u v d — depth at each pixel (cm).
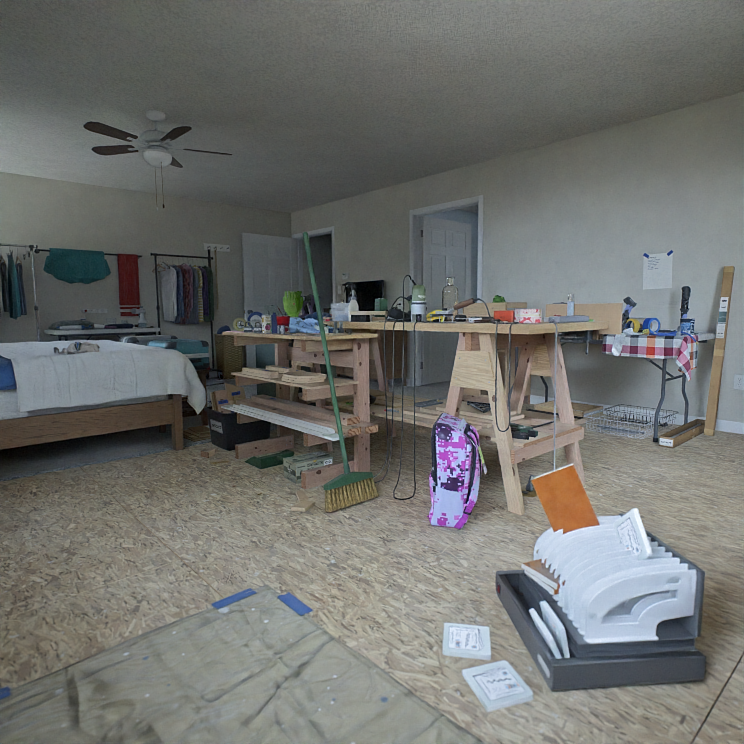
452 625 148.4
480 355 238.7
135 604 163.0
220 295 725.5
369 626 150.6
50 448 351.8
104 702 121.9
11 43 288.5
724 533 210.7
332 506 234.7
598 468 297.9
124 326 590.3
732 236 372.3
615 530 148.0
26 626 152.0
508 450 232.7
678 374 405.8
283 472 295.2
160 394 325.5
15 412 283.9
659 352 342.0
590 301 453.8
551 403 475.5
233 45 292.6
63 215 590.7
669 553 137.0
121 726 114.8
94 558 193.7
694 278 392.4
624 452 330.5
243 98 365.5
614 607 137.6
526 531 214.2
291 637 145.6
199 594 168.5
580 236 455.9
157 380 322.8
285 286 777.8
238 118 403.2
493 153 499.1
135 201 641.3
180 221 680.4
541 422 275.2
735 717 116.1
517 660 135.5
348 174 571.6
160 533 215.2
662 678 124.5
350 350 636.3
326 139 454.3
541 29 278.5
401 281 625.9
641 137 412.4
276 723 115.3
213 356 692.3
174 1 250.7
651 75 334.6
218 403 357.0
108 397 305.8
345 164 532.4
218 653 139.1
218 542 206.3
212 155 498.1
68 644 143.6
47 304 586.7
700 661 124.8
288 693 124.2
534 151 482.4
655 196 408.2
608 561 136.0
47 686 127.2
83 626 151.8
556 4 255.8
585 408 458.5
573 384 471.6
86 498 256.4
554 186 470.4
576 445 271.6
